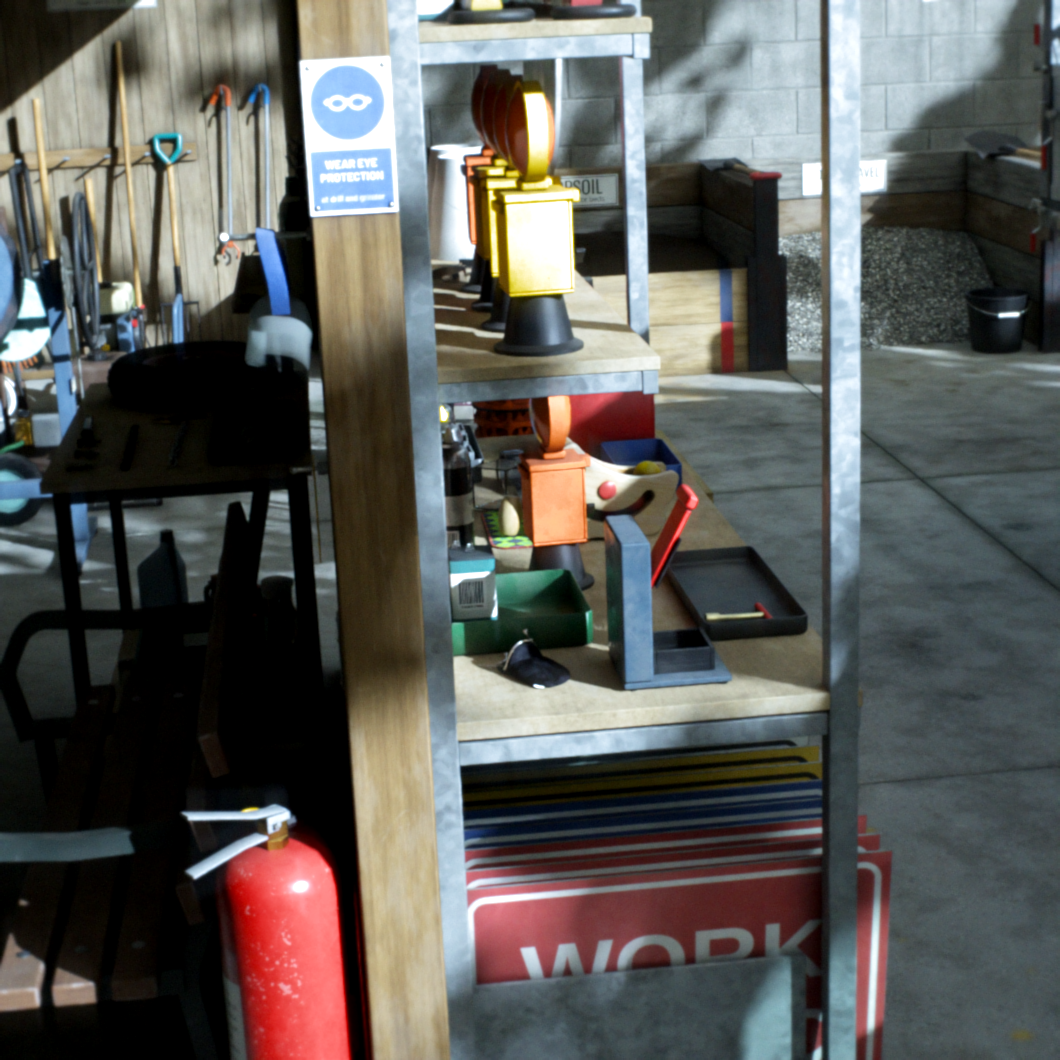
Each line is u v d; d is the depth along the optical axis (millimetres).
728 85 9445
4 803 4297
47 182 9020
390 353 2221
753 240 8386
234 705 2627
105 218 9221
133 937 2739
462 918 2553
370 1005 2440
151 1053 3256
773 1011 2694
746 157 9549
